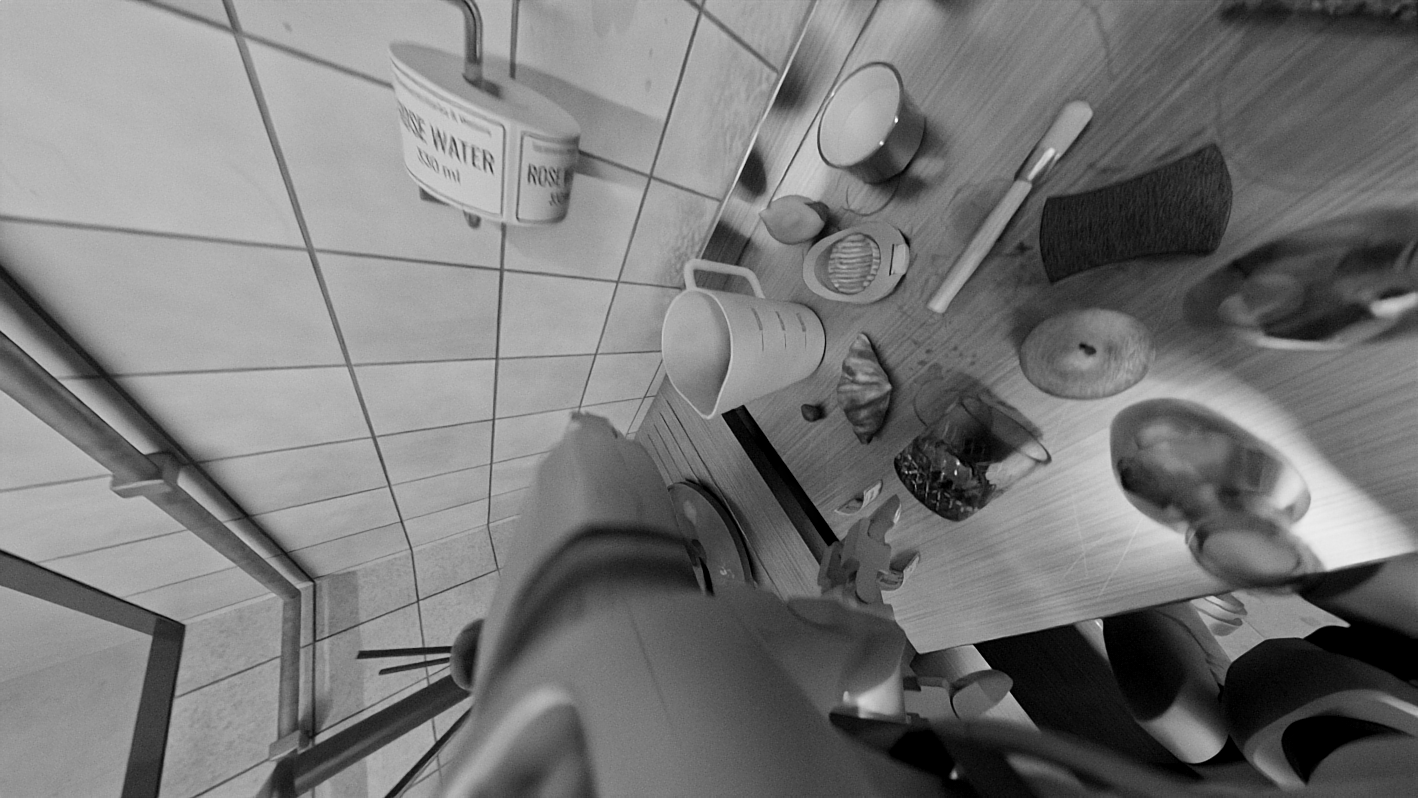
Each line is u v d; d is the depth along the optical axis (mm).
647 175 407
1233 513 246
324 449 468
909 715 224
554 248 417
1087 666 792
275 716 572
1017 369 325
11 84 191
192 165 241
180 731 528
